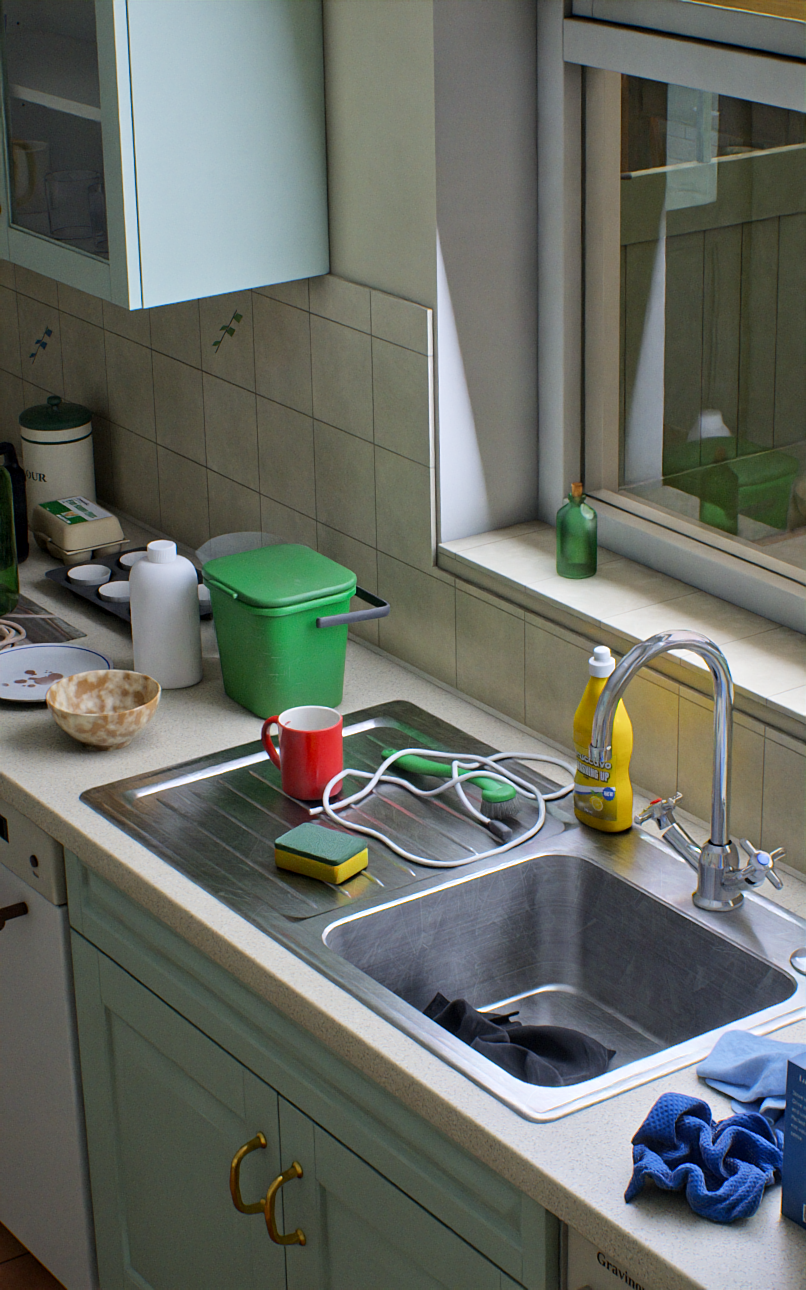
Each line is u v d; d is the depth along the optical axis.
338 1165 2.933
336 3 3.450
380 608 3.495
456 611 3.534
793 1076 2.375
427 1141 2.760
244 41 3.425
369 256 3.525
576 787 3.190
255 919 2.988
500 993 3.148
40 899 3.429
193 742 3.451
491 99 3.369
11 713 3.551
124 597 3.856
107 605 3.838
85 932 3.359
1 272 4.453
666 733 3.212
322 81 3.512
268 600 3.417
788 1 2.775
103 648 3.758
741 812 3.126
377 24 3.384
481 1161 2.672
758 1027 2.744
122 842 3.184
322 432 3.712
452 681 3.582
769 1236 2.405
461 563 3.514
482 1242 2.708
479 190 3.402
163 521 4.171
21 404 4.506
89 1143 3.513
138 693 3.494
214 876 3.092
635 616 3.280
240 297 3.813
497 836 3.182
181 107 3.402
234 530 3.987
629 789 3.164
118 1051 3.375
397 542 3.616
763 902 3.000
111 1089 3.415
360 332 3.570
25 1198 3.732
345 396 3.639
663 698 3.201
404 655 3.669
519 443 3.567
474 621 3.504
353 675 3.648
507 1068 2.958
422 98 3.340
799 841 3.049
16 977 3.562
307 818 3.245
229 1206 3.198
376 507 3.640
